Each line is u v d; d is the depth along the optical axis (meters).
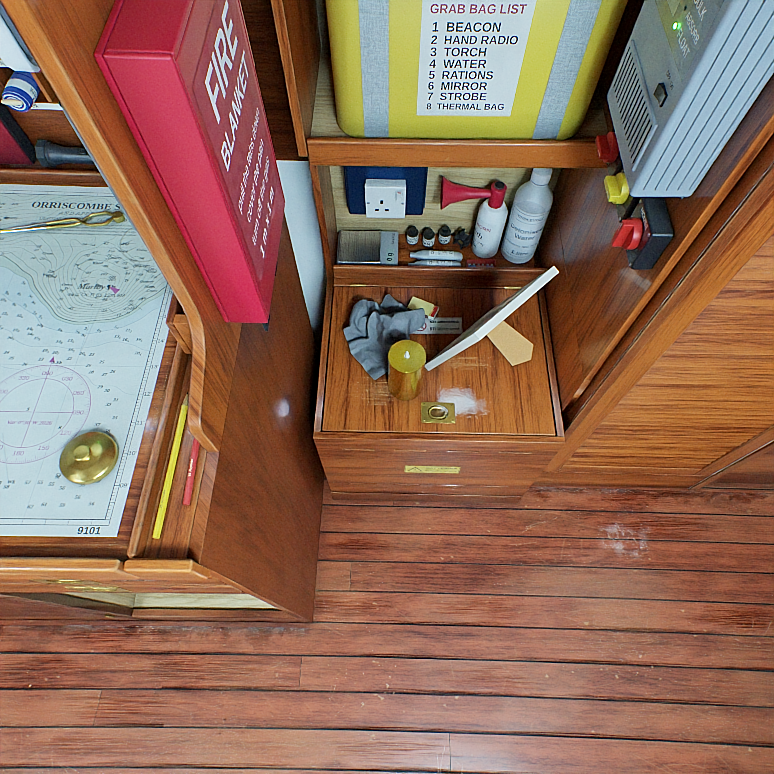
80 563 0.531
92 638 1.355
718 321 0.801
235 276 0.537
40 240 0.744
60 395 0.636
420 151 0.880
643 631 1.362
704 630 1.363
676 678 1.315
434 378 1.168
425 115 0.867
